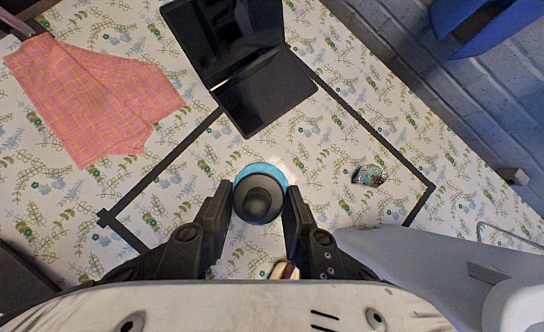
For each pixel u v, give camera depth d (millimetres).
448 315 170
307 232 81
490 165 767
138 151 412
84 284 52
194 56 370
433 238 331
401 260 248
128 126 411
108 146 396
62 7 423
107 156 403
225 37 382
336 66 514
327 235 79
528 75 502
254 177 107
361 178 455
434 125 542
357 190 483
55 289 337
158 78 436
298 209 88
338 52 520
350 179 483
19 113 387
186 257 57
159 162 417
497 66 532
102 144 395
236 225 427
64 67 400
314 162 473
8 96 387
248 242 427
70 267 370
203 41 361
